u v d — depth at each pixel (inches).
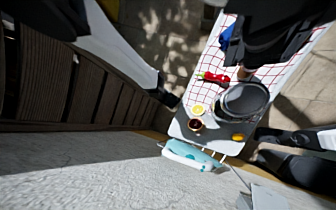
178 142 19.15
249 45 6.54
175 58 52.07
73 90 19.91
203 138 19.12
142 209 9.57
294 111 44.37
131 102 33.97
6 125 15.80
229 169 28.79
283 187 28.17
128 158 17.87
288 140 13.98
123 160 16.76
